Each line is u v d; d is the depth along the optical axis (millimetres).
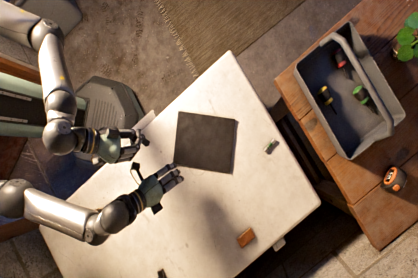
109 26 1924
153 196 750
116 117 1631
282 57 1774
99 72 1925
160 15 1880
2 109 1088
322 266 1030
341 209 1191
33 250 1052
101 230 683
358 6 882
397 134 859
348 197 873
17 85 1138
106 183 1003
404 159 855
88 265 1004
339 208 1217
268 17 1785
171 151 976
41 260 1060
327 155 883
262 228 932
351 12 884
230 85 956
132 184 991
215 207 953
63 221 700
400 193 854
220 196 952
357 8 882
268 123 937
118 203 686
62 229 704
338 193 1186
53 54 724
